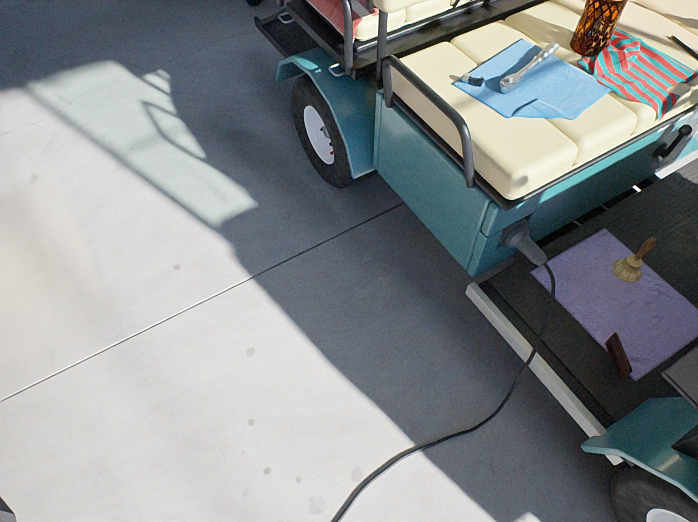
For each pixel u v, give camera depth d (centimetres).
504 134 121.8
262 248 193.1
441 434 154.0
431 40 165.9
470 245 141.6
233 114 236.1
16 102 241.5
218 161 219.1
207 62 258.5
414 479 146.9
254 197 207.5
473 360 167.4
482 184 125.8
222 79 250.7
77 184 211.9
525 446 152.0
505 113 125.6
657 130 138.0
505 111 126.0
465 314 177.0
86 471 148.5
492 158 118.9
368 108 169.5
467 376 164.3
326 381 163.5
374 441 152.9
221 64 257.5
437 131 132.9
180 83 249.0
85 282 184.9
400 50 162.7
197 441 153.1
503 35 144.7
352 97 167.3
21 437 154.0
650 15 150.1
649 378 132.5
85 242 195.0
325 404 159.3
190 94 244.3
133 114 236.4
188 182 212.3
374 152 168.4
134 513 142.2
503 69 135.5
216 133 228.9
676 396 129.7
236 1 290.5
